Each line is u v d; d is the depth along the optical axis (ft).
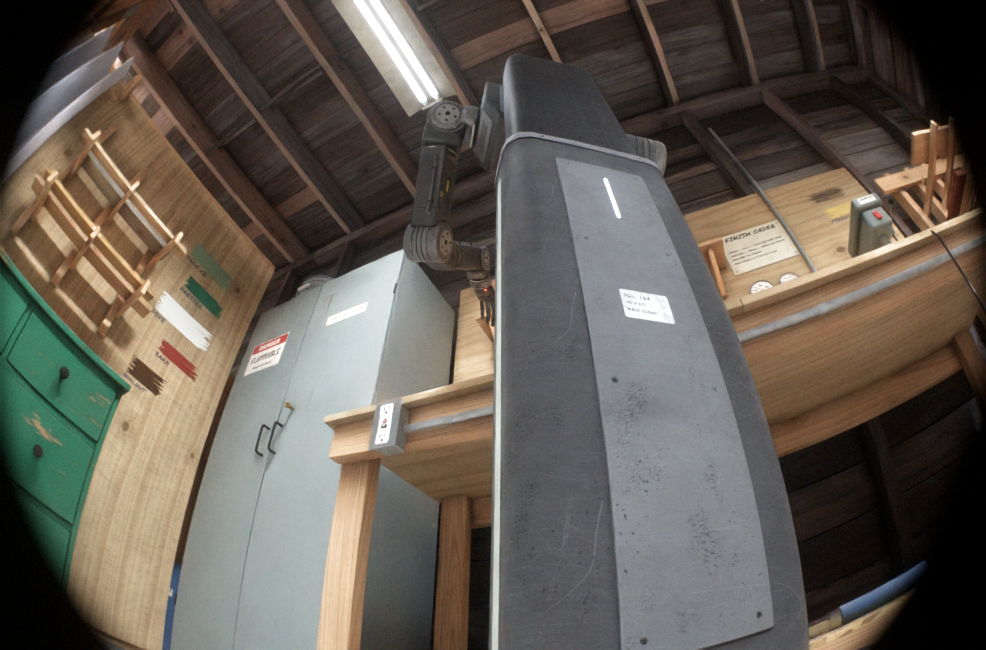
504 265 1.393
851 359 2.861
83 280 4.087
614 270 1.297
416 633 3.697
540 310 1.155
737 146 7.104
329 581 2.710
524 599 0.707
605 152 1.869
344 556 2.809
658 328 1.166
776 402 3.260
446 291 8.089
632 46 8.059
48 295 3.494
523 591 0.719
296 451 4.506
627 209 1.554
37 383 2.328
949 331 2.596
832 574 2.753
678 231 1.543
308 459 4.345
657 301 1.239
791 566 0.741
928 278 1.843
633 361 1.072
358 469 3.289
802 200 5.244
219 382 6.051
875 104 5.962
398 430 3.043
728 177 6.484
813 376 3.010
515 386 1.044
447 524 4.320
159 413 4.860
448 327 6.620
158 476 4.504
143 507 4.093
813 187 5.270
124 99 4.843
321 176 10.198
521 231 1.399
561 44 8.177
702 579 0.715
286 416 4.974
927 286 1.865
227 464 4.941
